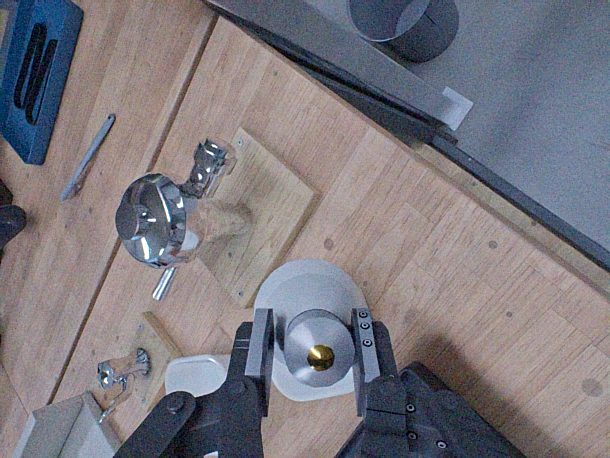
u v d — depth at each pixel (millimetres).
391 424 132
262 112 546
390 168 455
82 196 784
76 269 807
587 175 1123
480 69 1253
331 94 507
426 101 1095
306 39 680
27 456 763
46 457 808
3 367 1005
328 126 494
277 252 521
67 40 755
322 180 502
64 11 781
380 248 466
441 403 137
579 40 1118
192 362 572
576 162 1135
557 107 1152
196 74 608
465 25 1270
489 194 1059
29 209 897
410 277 449
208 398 146
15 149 857
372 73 859
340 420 505
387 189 458
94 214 765
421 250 441
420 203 440
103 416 569
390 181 456
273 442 563
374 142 464
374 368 152
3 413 1016
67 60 773
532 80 1181
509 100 1215
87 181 773
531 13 1175
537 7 1166
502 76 1222
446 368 433
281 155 533
